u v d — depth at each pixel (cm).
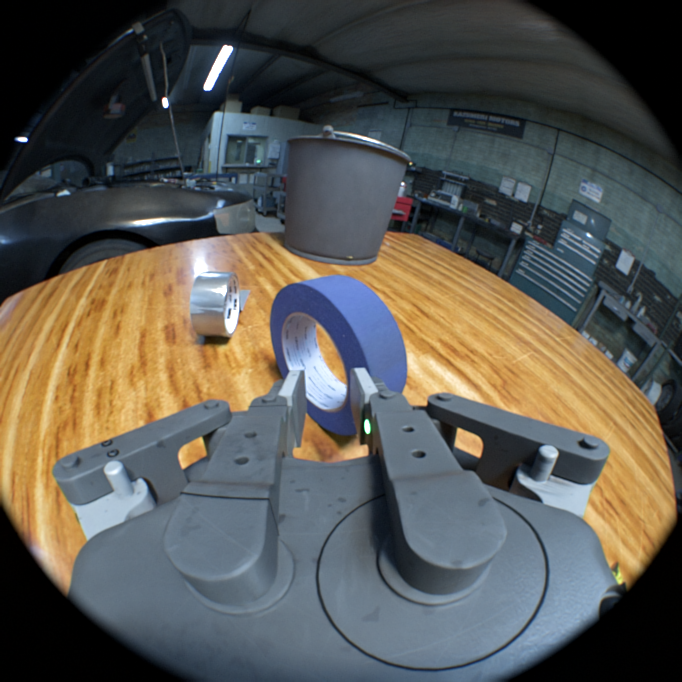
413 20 88.2
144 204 62.6
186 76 200.5
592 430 22.9
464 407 6.4
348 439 19.7
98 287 29.7
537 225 255.8
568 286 210.9
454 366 30.5
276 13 88.3
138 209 61.1
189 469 5.9
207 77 284.3
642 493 11.0
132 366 19.8
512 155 240.8
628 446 19.4
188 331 26.4
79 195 41.6
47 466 7.4
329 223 45.4
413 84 251.6
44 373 13.4
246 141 456.0
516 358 35.3
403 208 135.1
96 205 48.1
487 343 37.3
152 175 555.6
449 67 169.3
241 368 23.8
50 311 21.0
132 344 22.2
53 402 12.0
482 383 28.6
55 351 16.4
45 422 9.9
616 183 126.8
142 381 18.9
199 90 372.0
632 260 144.4
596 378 36.2
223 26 93.9
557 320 60.4
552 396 28.5
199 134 568.7
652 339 117.4
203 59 210.6
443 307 44.9
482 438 5.4
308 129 518.3
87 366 17.3
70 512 6.2
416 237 101.2
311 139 35.7
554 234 238.3
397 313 39.1
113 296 28.6
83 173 351.3
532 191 241.7
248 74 333.5
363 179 39.8
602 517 11.1
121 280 32.9
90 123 44.1
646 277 131.1
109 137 79.6
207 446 6.2
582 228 197.3
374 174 39.6
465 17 57.4
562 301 222.4
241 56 233.6
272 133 475.4
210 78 232.4
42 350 15.3
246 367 24.0
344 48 177.0
